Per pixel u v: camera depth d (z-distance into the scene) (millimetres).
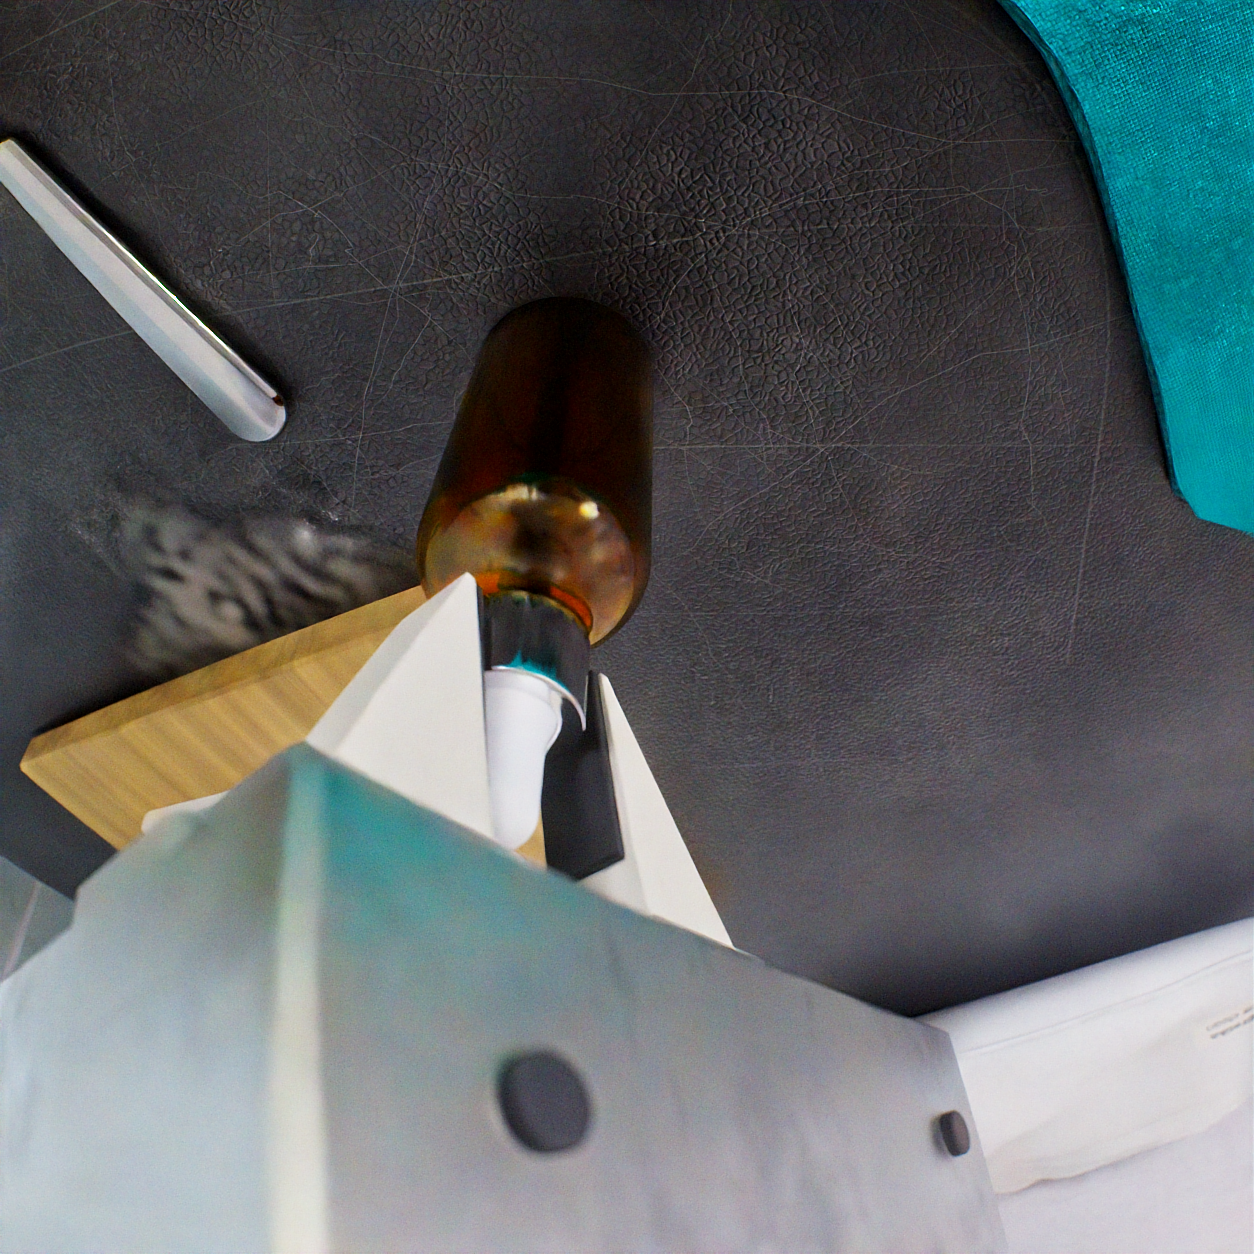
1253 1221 639
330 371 177
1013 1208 837
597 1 122
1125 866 337
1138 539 209
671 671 246
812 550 214
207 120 132
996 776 284
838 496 202
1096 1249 738
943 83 132
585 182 149
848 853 317
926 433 189
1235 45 105
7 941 443
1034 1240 793
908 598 225
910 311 168
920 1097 87
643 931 60
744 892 338
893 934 371
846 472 197
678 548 214
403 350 174
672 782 284
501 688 110
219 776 257
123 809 275
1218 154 127
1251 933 330
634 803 117
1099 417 183
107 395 177
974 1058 379
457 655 99
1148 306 155
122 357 170
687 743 269
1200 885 359
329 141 139
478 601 111
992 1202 89
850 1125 69
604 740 121
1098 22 107
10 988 58
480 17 124
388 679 86
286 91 130
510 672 108
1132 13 104
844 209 152
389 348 174
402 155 143
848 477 198
